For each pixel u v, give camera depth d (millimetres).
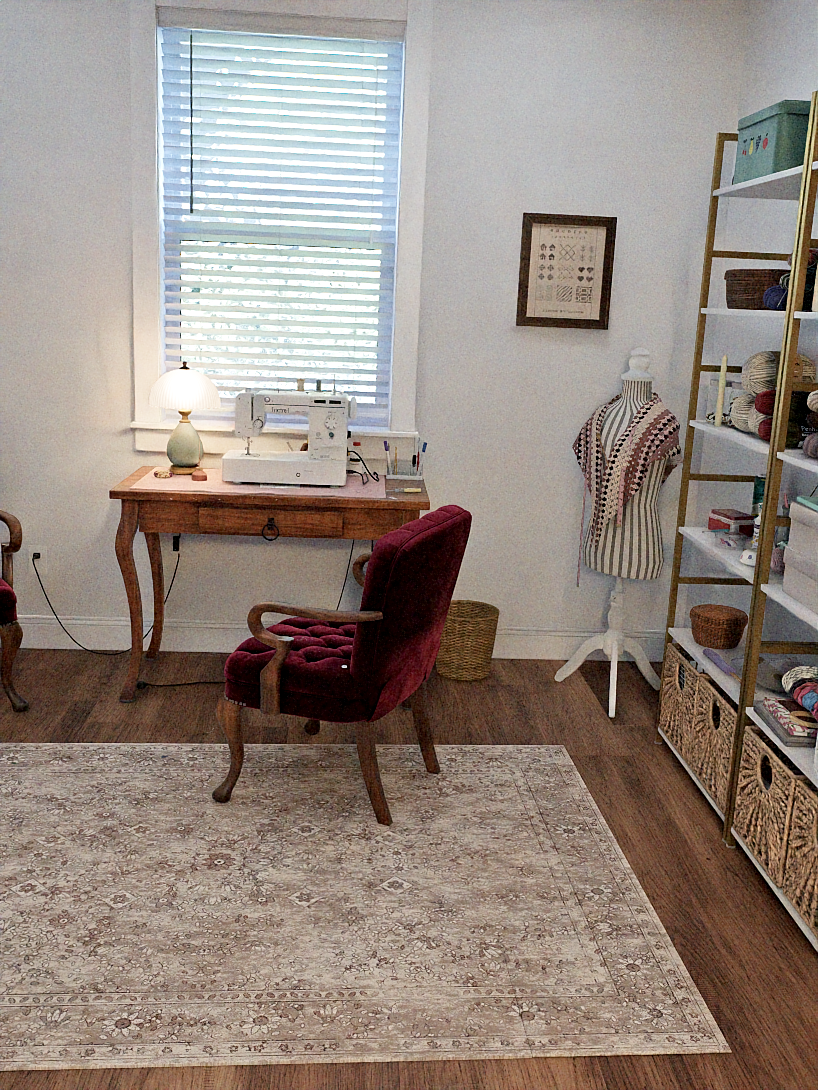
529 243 4001
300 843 2828
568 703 3924
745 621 3278
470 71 3876
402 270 4002
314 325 4100
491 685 4072
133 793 3064
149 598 4249
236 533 3646
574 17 3856
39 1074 1971
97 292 3970
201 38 3840
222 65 3865
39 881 2593
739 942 2484
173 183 3924
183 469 3883
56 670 4022
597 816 3052
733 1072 2058
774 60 3642
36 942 2354
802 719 2626
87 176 3875
